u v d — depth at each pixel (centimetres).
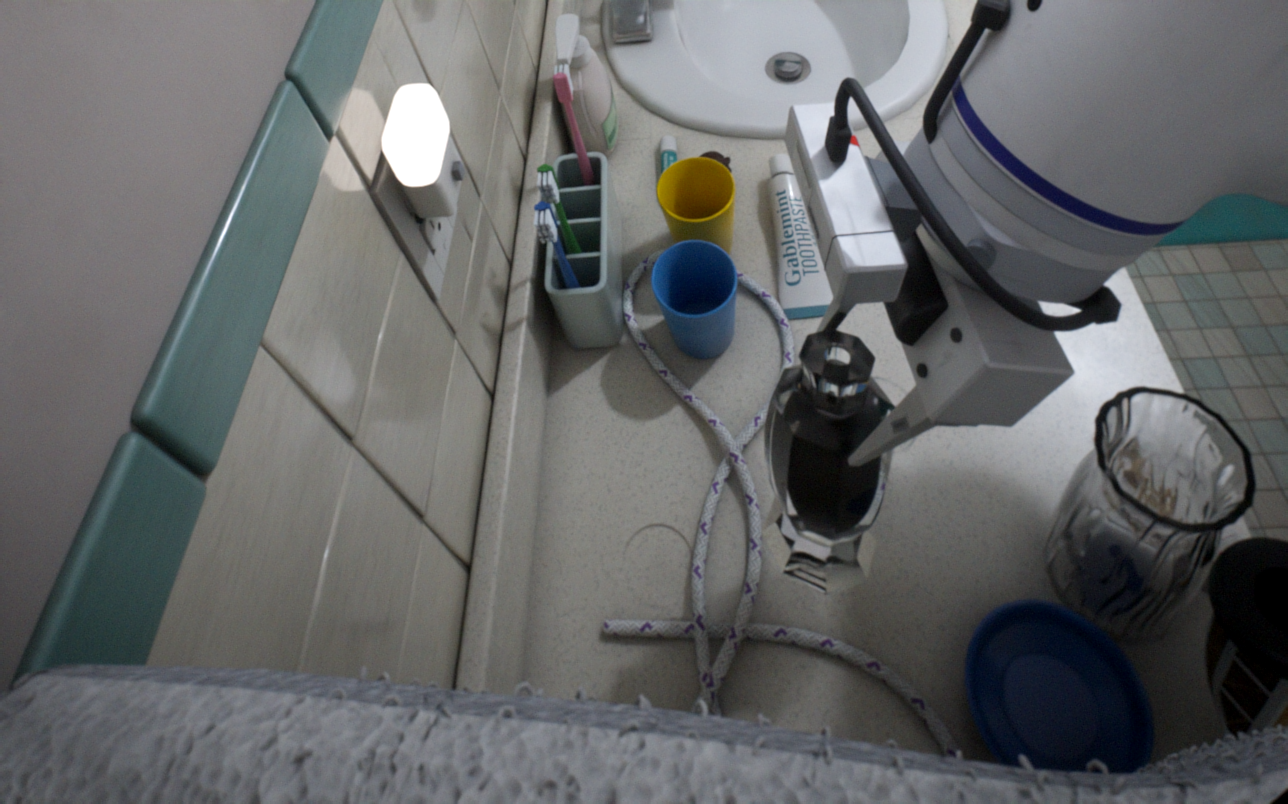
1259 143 26.8
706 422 64.5
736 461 60.5
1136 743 45.1
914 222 35.0
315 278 37.6
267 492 32.1
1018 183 30.7
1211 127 26.6
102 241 25.6
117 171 26.5
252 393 31.9
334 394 38.1
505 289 66.9
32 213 23.1
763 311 70.6
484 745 9.9
